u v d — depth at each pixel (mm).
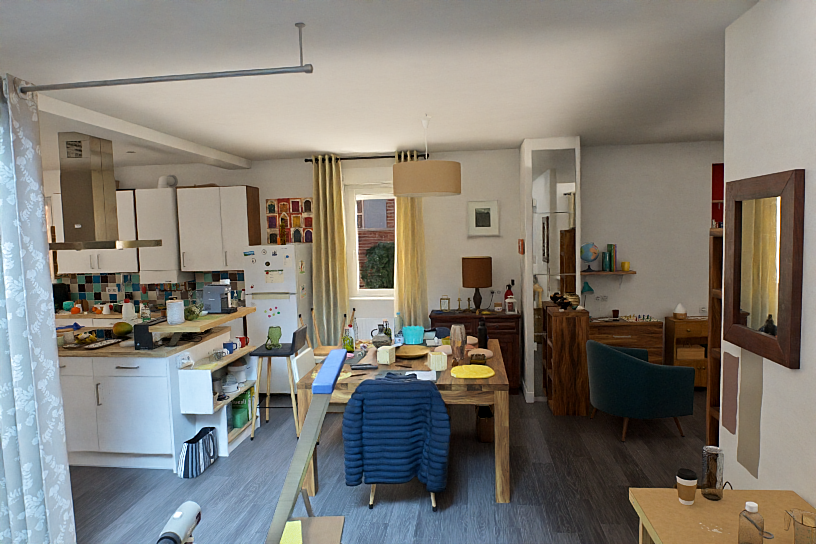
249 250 5426
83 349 3879
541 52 2576
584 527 2986
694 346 5430
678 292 5564
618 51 2584
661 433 4312
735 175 2247
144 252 5817
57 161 5613
